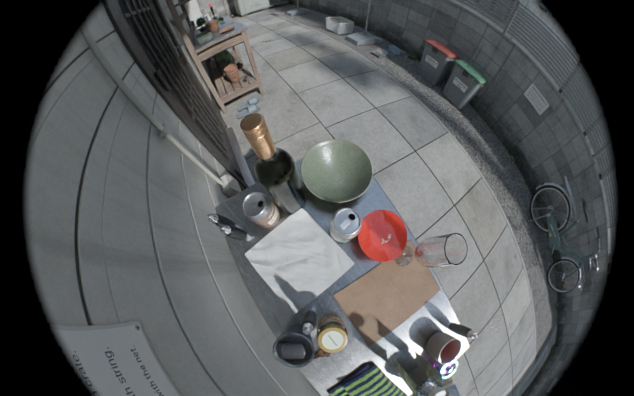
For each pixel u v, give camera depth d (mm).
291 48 2105
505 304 957
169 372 94
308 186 436
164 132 332
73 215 62
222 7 2876
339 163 500
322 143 478
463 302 1035
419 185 1358
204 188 529
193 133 599
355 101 1658
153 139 304
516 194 1317
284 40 2237
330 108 1625
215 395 122
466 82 1328
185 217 346
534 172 1170
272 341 388
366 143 1485
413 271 416
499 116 1389
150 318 128
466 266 1130
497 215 1250
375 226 404
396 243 388
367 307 393
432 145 1486
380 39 2108
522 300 923
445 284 1100
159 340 118
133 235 169
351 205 481
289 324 386
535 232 1152
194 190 450
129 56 179
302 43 2158
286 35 2322
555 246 787
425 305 388
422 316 379
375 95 1695
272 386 240
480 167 1421
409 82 1806
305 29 2406
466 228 1230
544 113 704
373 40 2092
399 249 379
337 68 1870
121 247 136
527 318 819
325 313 395
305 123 1565
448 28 1209
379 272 420
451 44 1366
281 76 1835
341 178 492
